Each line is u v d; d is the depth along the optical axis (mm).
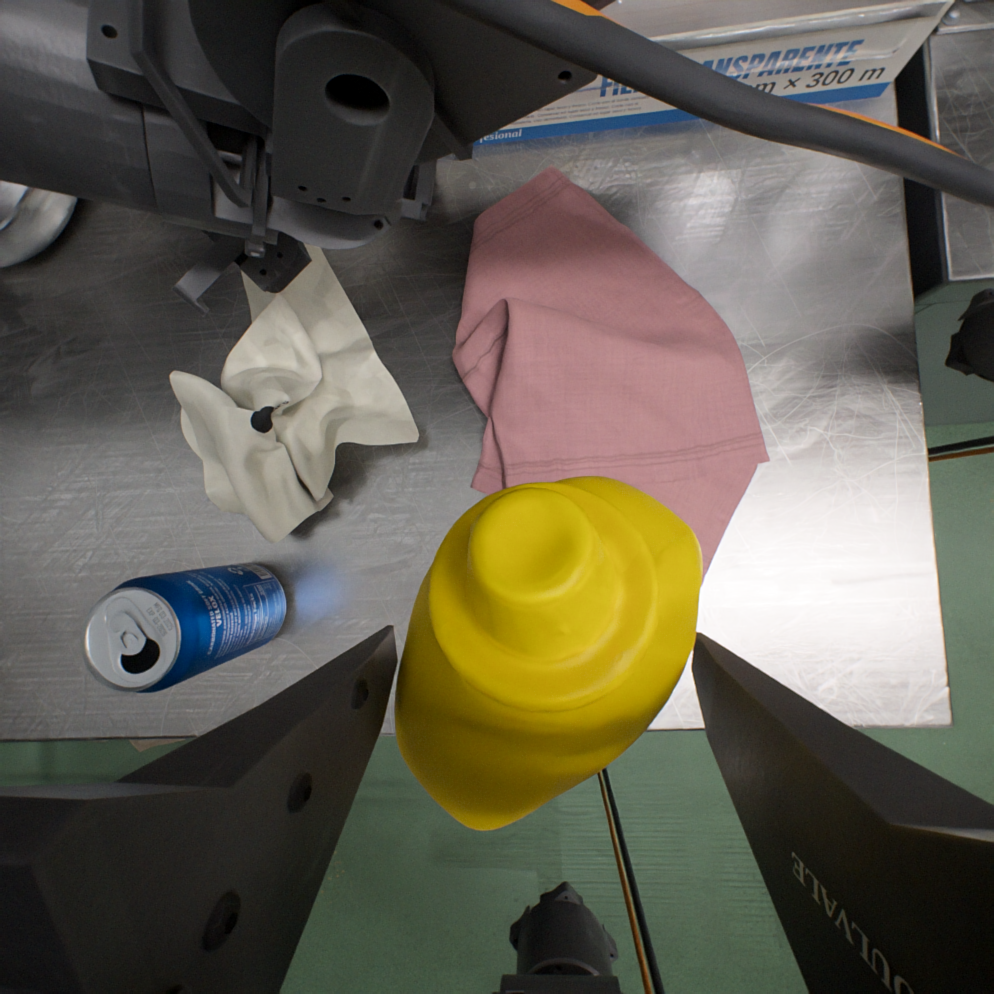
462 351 371
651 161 390
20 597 419
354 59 98
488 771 104
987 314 336
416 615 117
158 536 411
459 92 114
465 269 399
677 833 1216
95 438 420
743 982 1187
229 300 416
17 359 430
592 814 1235
